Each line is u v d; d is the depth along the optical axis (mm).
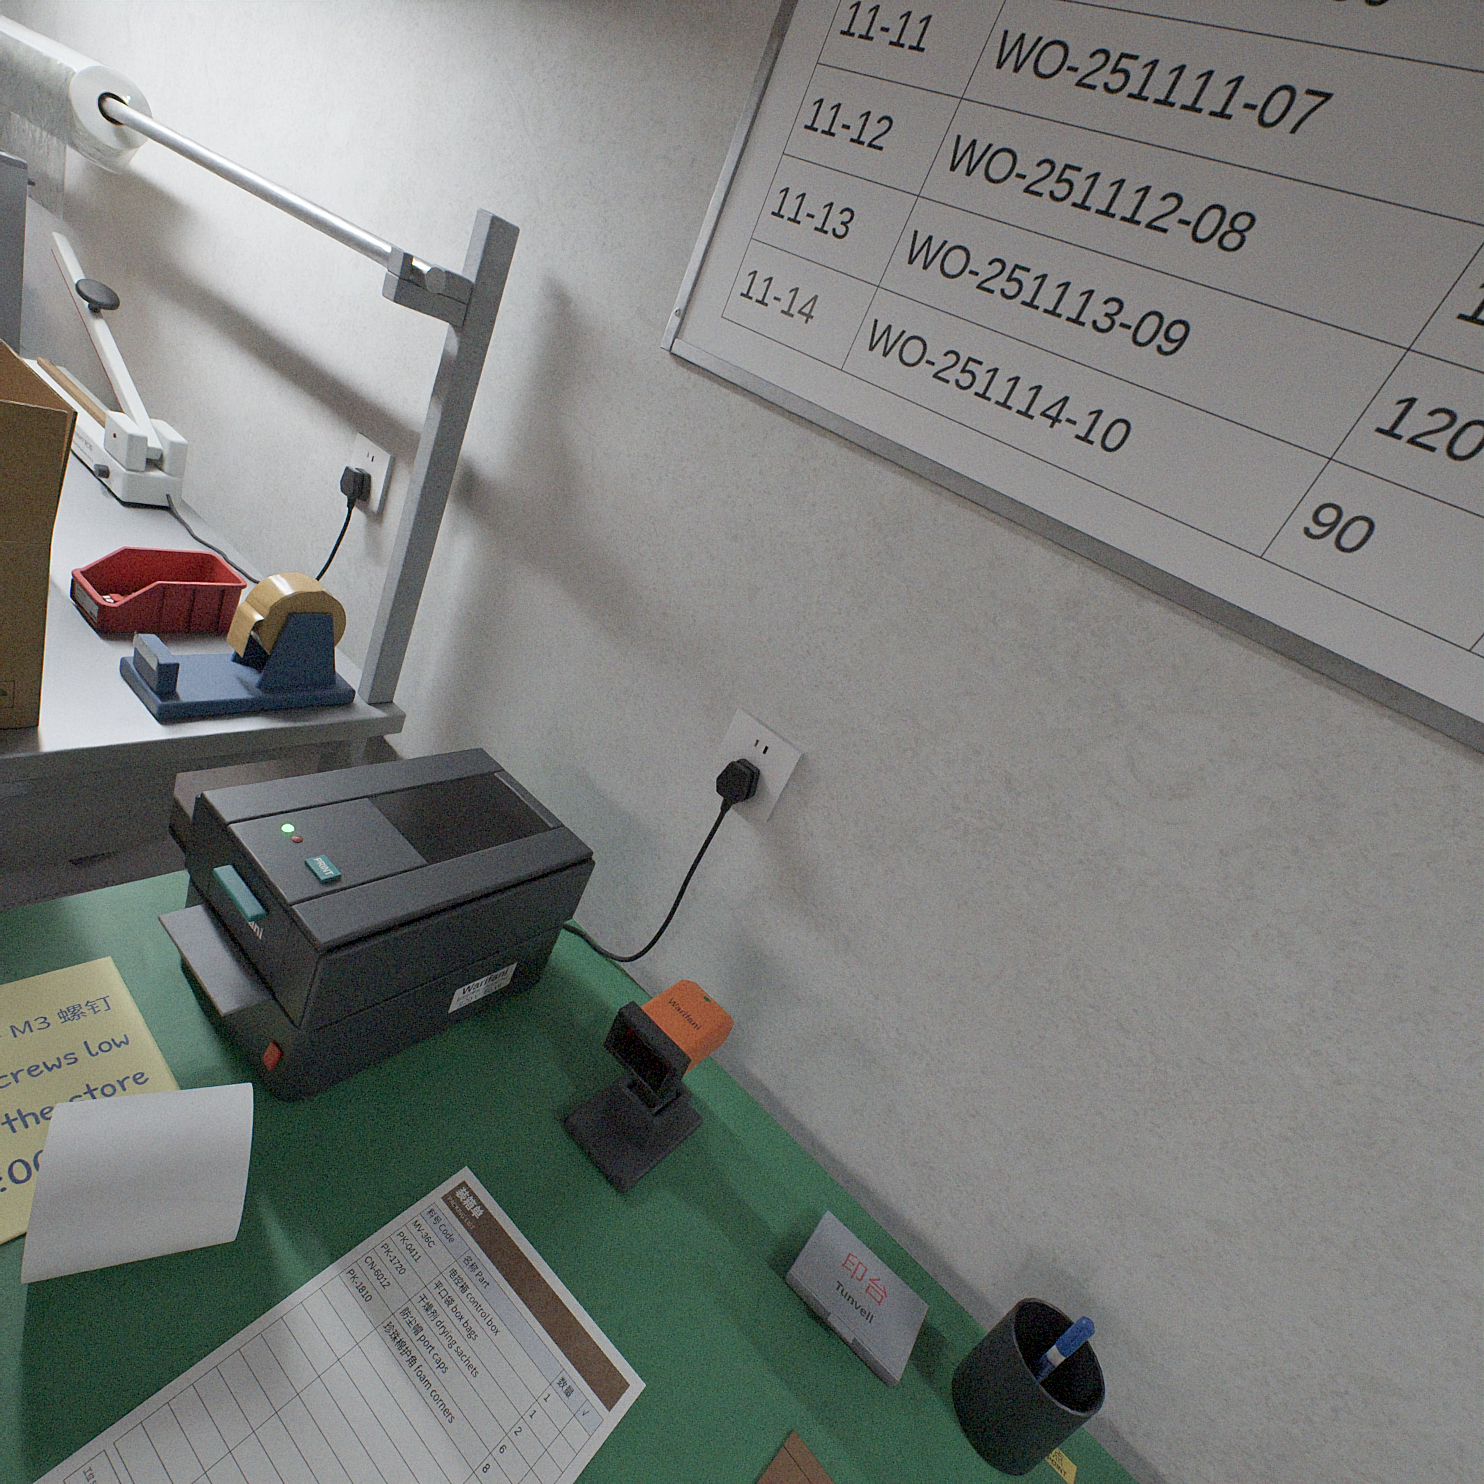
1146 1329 664
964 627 682
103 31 1426
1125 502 597
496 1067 732
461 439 954
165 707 869
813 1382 610
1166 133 556
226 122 1235
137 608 977
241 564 1269
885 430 694
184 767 919
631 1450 526
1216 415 559
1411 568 510
